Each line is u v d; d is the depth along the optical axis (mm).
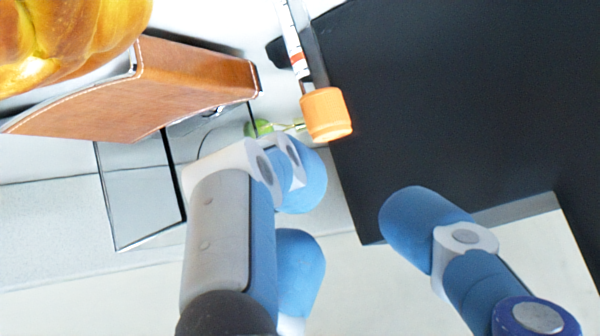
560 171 360
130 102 447
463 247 230
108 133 491
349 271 768
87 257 654
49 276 636
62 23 277
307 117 349
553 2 370
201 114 504
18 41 270
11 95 319
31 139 559
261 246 177
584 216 351
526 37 376
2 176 632
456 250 229
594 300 868
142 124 493
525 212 423
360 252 781
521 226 873
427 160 403
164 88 426
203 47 467
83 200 673
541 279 853
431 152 402
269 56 479
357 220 426
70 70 311
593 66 356
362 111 431
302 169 239
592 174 351
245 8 427
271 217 189
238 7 423
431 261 238
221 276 166
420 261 241
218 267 168
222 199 188
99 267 655
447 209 243
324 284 751
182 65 420
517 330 198
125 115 470
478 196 383
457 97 396
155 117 487
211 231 179
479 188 384
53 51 293
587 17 359
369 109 428
